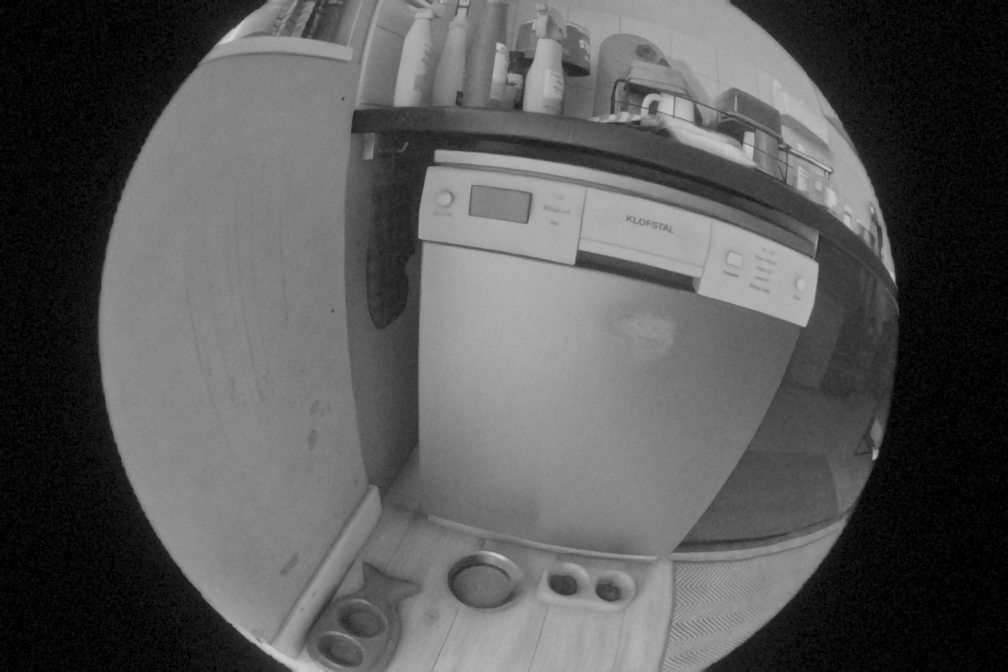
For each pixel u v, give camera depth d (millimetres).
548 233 477
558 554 832
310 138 405
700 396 525
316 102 384
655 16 702
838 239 360
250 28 184
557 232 473
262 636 299
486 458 672
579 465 631
